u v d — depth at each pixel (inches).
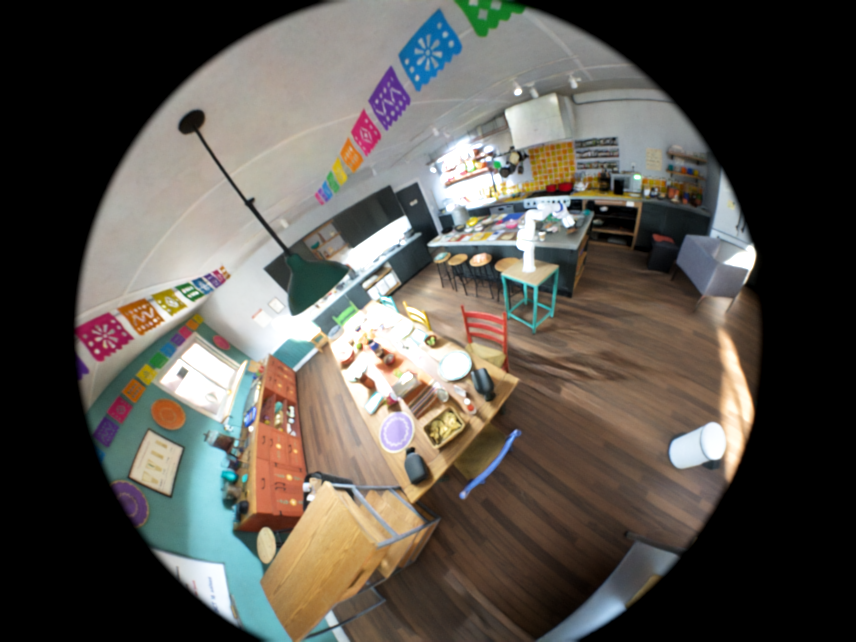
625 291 64.30
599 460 36.21
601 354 55.55
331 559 20.04
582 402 49.69
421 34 6.89
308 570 18.50
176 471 27.79
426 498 51.69
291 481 61.39
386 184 145.05
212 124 9.38
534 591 19.57
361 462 70.84
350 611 25.06
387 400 50.43
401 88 15.60
